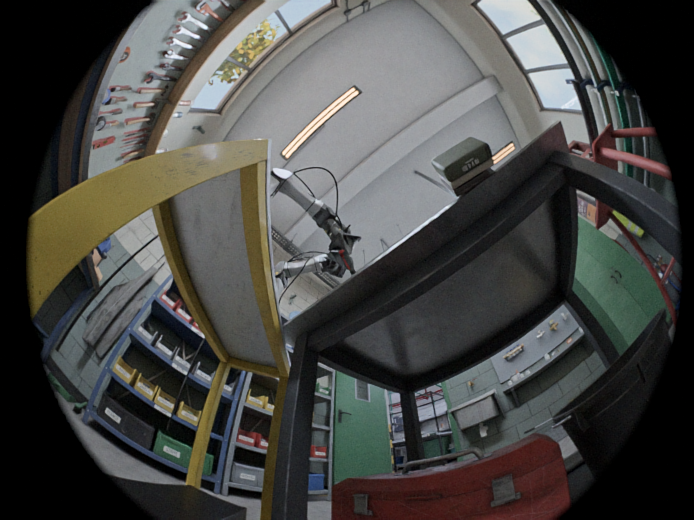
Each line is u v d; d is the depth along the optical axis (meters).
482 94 1.800
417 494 0.171
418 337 0.626
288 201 3.086
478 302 0.543
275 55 1.423
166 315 1.018
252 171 0.261
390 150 2.425
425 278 0.406
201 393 1.053
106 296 0.671
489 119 2.214
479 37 1.073
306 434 0.344
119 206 0.055
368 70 1.943
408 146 2.383
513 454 0.140
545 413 0.904
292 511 0.155
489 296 0.532
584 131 0.825
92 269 0.486
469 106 1.952
